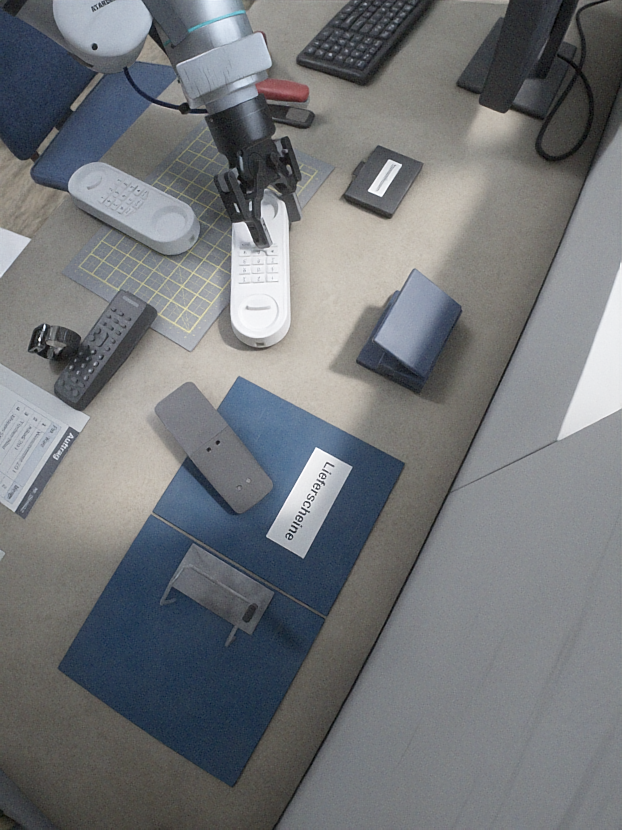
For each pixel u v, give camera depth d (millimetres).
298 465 555
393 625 471
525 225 651
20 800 440
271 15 806
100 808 452
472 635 263
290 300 623
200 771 464
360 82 734
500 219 654
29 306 632
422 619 381
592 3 794
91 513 547
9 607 517
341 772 353
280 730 476
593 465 225
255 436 567
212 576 519
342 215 661
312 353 600
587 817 107
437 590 384
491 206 661
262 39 435
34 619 513
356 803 281
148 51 1839
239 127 503
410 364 533
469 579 321
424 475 551
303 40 780
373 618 507
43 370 603
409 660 353
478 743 188
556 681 161
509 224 652
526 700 173
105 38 407
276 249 602
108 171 656
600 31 793
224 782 458
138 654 498
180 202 631
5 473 563
